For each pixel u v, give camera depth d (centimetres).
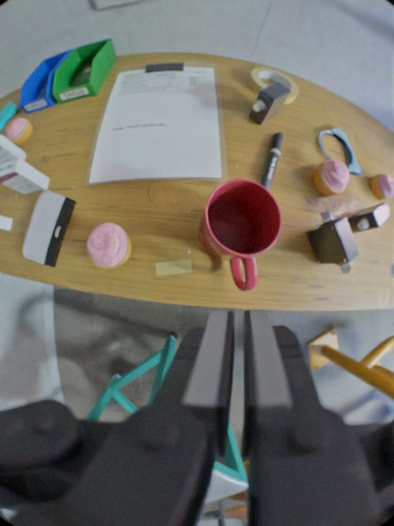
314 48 20.5
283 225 29.2
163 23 20.3
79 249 27.4
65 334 97.7
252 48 26.5
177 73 29.1
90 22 15.2
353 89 27.5
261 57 28.8
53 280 26.9
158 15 17.7
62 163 27.6
